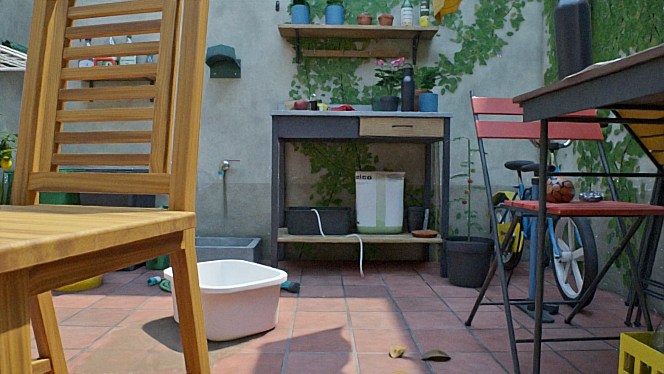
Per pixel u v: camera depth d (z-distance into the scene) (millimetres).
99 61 2698
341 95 2725
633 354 920
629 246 1338
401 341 1460
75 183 896
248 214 2746
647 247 1573
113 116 897
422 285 2173
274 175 2299
